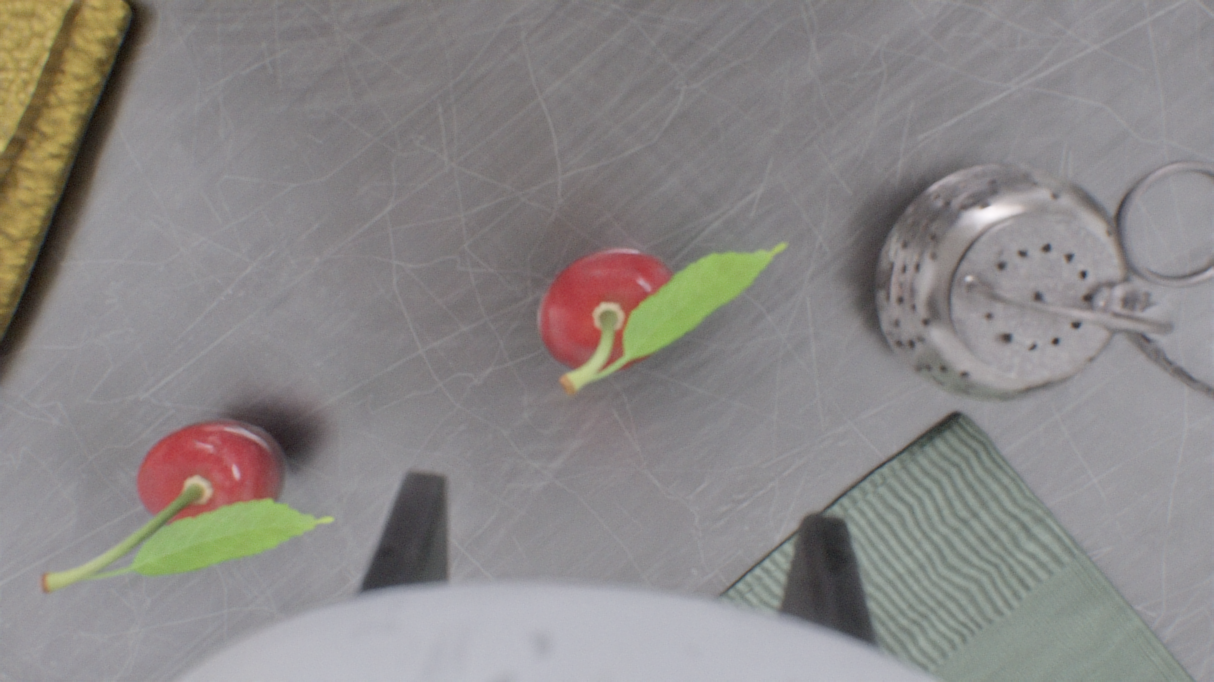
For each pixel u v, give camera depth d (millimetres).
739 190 169
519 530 184
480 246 173
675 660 53
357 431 182
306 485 184
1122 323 123
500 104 168
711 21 164
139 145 172
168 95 170
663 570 185
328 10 166
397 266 175
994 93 164
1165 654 182
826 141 167
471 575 187
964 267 143
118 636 193
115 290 178
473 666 52
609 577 185
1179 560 180
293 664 55
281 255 175
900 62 164
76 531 188
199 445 163
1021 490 176
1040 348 145
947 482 176
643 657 53
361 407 181
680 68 166
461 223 173
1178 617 182
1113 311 141
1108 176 166
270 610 190
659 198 170
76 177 174
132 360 181
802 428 178
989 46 163
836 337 174
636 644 54
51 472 186
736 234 171
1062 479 178
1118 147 165
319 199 173
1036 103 164
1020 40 162
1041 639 182
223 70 169
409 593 61
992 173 151
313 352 179
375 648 55
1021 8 161
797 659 56
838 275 172
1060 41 162
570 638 54
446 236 173
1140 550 180
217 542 141
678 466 180
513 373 178
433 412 180
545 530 184
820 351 175
